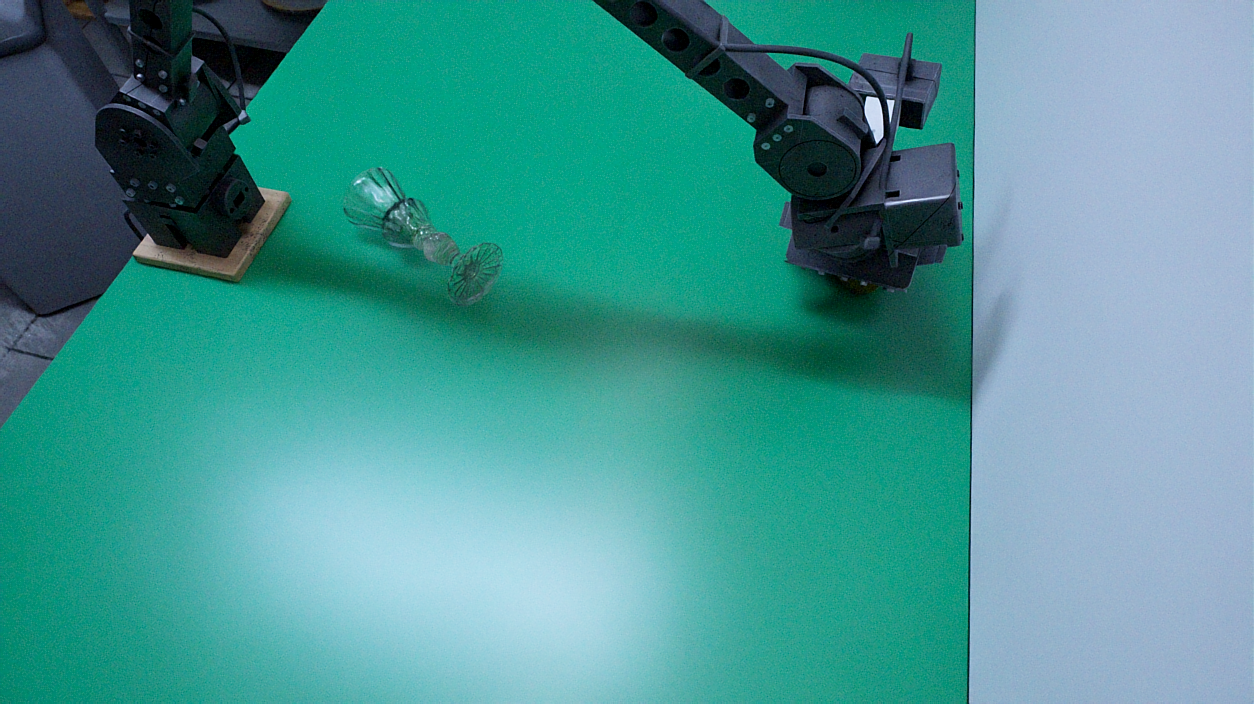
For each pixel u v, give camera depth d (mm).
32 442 707
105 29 2093
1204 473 350
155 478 685
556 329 764
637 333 759
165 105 655
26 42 1354
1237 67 389
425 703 580
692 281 793
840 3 1046
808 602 615
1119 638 392
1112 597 406
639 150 899
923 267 796
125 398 731
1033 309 603
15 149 1485
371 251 824
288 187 878
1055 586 473
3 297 1835
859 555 635
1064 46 653
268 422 714
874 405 710
